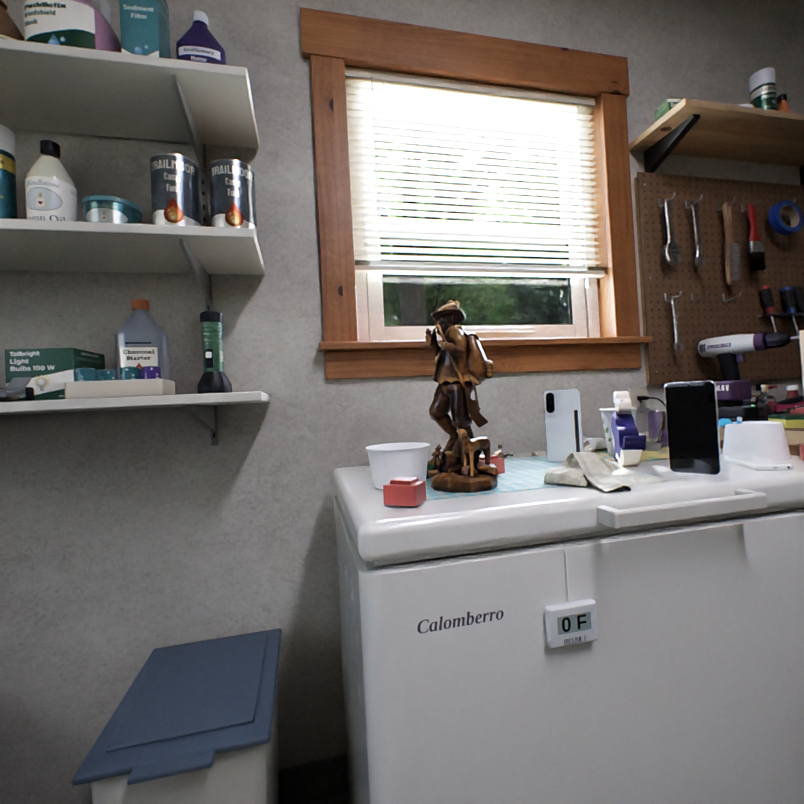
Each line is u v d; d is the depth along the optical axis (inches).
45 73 33.74
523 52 51.81
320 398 46.10
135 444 41.98
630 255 54.61
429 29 49.17
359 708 25.67
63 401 31.50
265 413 44.79
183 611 42.52
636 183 55.45
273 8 46.14
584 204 55.63
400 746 21.99
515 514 23.70
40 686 39.65
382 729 21.88
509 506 24.11
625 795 24.84
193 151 43.92
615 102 54.75
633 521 23.43
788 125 52.16
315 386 46.01
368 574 22.10
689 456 30.45
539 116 53.58
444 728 22.54
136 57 33.25
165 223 37.26
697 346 56.27
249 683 34.34
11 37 35.97
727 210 55.96
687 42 58.47
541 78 52.26
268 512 44.58
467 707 22.85
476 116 51.69
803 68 63.12
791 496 28.04
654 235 55.24
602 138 54.52
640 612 25.41
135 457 41.95
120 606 41.30
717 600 26.68
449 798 22.49
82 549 40.72
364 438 47.04
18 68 33.13
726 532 26.98
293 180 46.10
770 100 54.00
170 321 42.99
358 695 25.91
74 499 40.68
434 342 30.76
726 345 51.91
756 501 25.36
